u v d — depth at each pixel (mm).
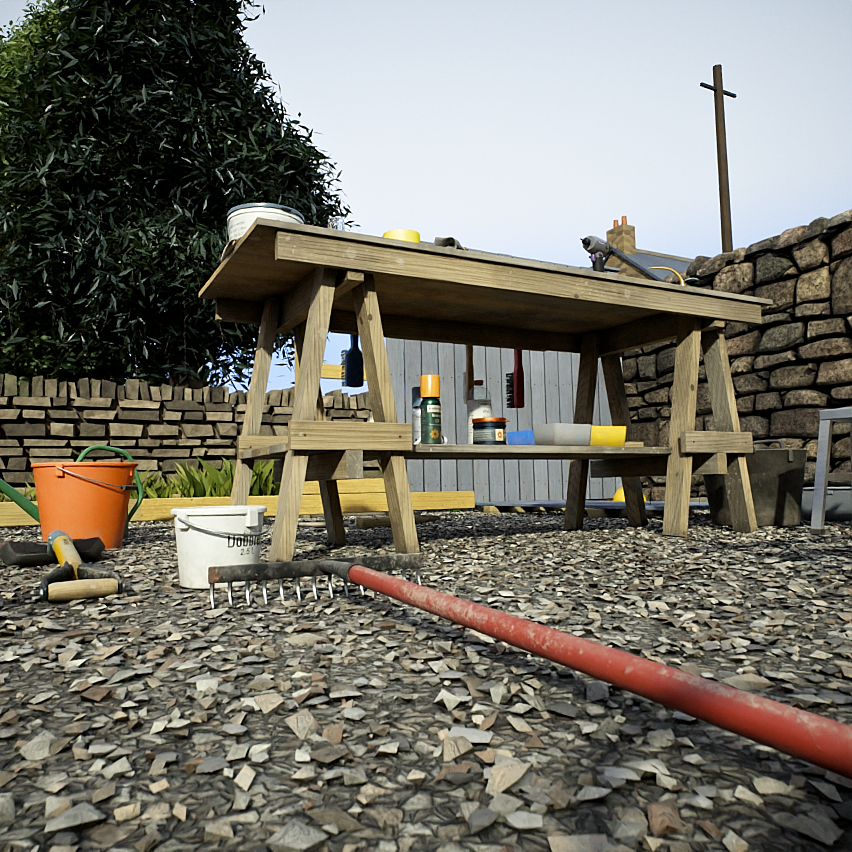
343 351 2554
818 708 555
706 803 387
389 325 2516
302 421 1684
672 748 484
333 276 1776
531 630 615
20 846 365
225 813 396
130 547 2261
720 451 2348
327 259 1713
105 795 416
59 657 762
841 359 4177
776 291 4489
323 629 912
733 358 4807
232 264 1915
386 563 1206
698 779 432
